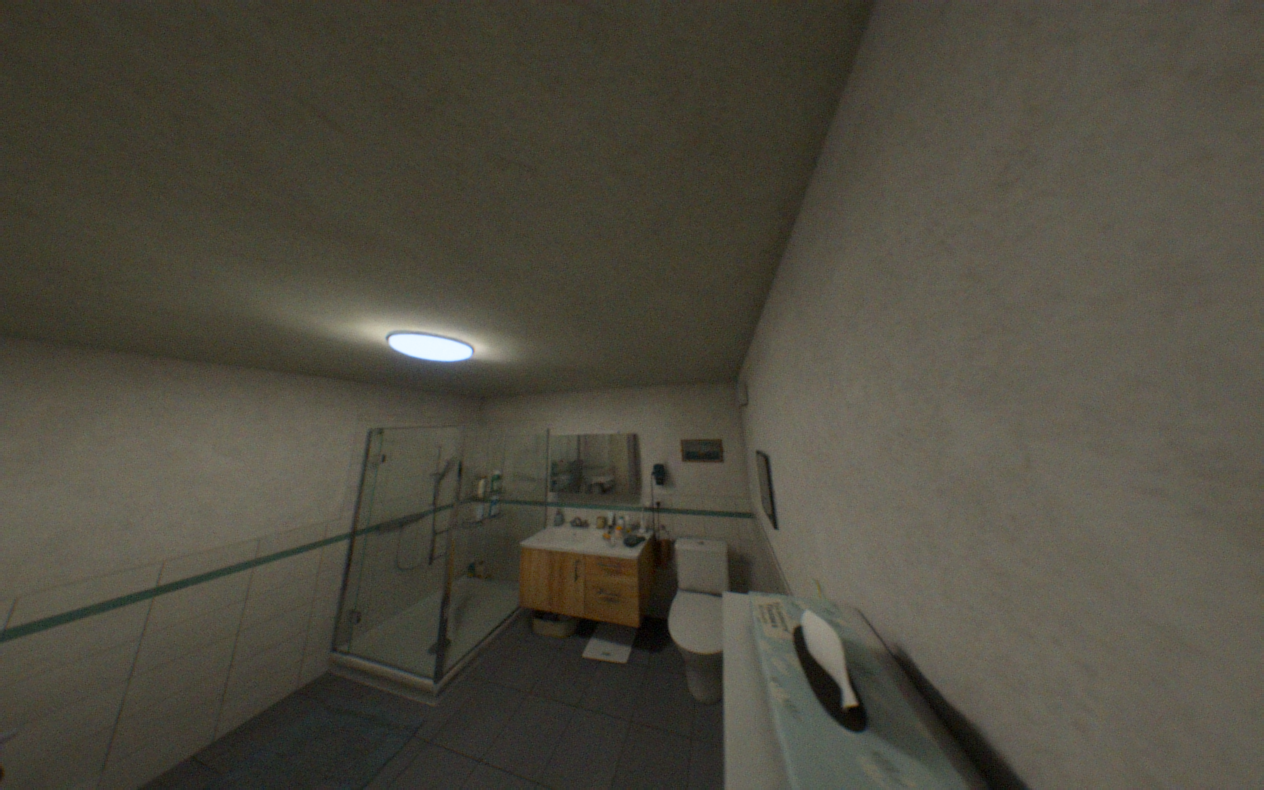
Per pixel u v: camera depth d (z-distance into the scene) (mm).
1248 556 92
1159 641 113
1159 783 117
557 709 1334
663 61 277
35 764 919
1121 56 109
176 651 1165
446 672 1433
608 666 1570
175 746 1145
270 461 1459
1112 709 130
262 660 1373
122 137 333
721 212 472
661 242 545
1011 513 167
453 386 2129
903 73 219
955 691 225
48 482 976
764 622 306
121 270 591
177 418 1219
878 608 334
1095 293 122
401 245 535
